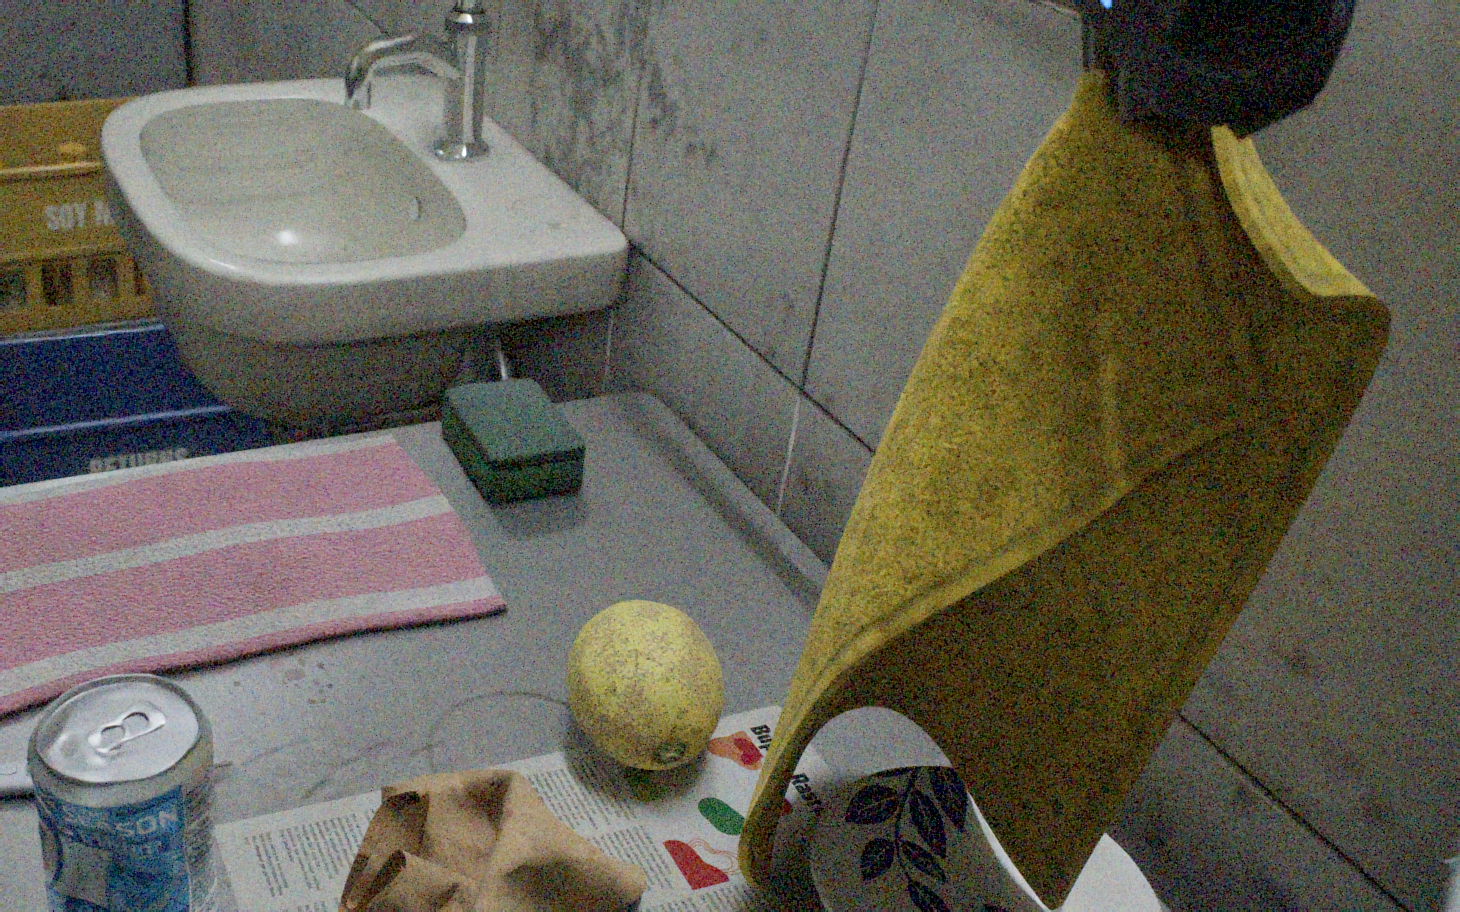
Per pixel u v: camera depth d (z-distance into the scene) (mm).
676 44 1055
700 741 732
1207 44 413
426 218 1271
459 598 866
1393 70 579
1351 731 641
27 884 679
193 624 833
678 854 716
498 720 789
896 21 839
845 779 767
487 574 887
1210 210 507
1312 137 615
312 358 1113
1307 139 617
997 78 774
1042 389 518
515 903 635
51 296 2259
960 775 725
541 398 1011
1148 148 502
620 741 728
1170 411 530
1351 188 603
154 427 2030
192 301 1085
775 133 962
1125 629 597
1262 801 690
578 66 1195
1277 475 541
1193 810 729
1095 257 513
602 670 734
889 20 844
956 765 727
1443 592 593
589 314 1244
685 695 723
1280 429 537
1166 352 524
